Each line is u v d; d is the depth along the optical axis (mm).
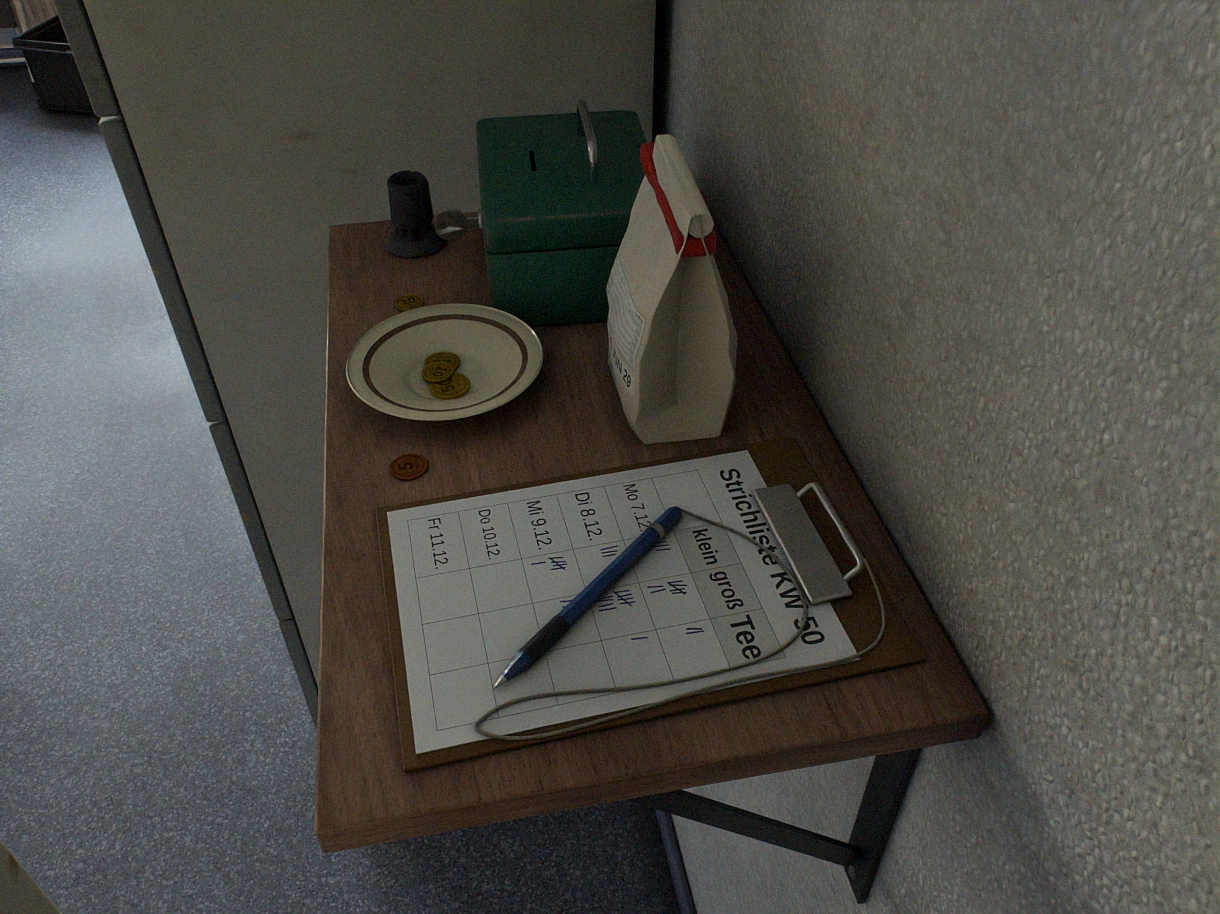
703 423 568
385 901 1339
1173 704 323
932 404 455
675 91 831
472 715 432
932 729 434
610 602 478
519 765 418
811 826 728
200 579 1764
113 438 2050
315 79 786
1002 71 368
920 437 471
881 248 486
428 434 577
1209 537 297
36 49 3098
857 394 538
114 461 1998
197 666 1626
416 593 483
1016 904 443
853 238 516
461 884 1355
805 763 434
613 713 433
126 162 803
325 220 864
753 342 642
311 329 933
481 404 571
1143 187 305
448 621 471
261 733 1532
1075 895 395
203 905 1339
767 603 477
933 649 461
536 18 786
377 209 866
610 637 463
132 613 1709
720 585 485
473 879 1360
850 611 474
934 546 472
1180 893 333
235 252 868
